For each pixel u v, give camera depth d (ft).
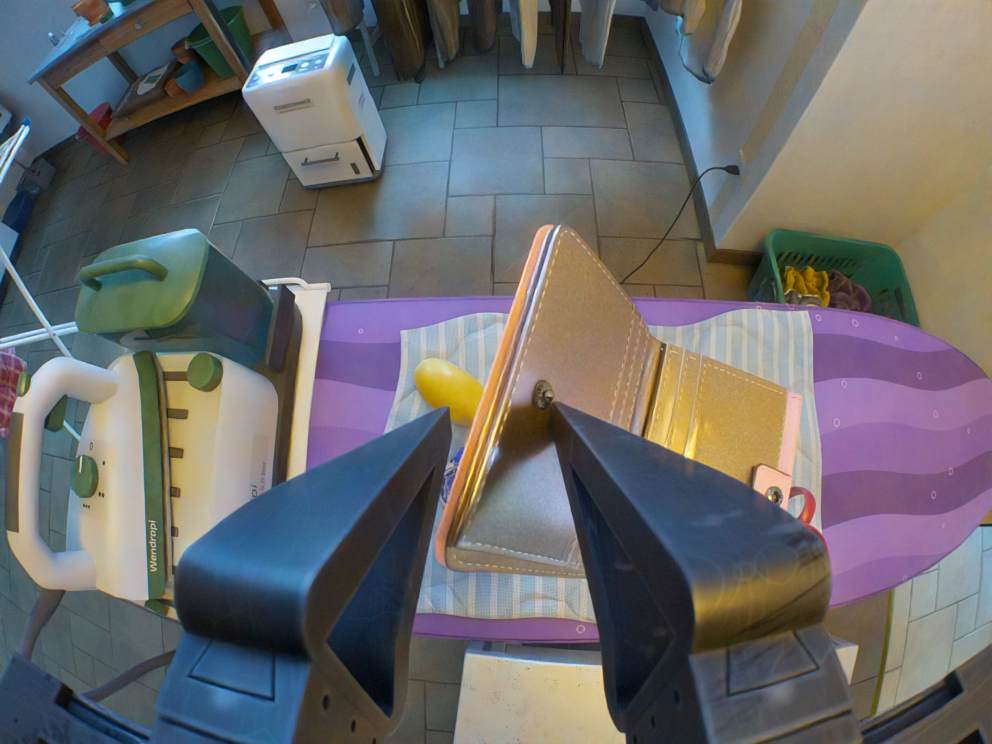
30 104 4.999
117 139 5.971
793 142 2.539
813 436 1.396
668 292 4.362
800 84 2.193
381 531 0.215
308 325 1.721
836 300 3.698
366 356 1.623
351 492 0.213
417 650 3.659
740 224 3.698
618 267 4.475
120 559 0.885
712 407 0.524
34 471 0.701
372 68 5.492
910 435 1.343
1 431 2.438
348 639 0.232
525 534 0.361
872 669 3.035
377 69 5.525
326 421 1.570
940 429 1.326
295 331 1.615
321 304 1.740
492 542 0.334
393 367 1.602
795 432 0.524
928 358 1.416
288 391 1.566
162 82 4.973
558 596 1.348
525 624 1.346
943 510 1.233
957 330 2.679
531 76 5.355
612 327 0.445
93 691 0.754
